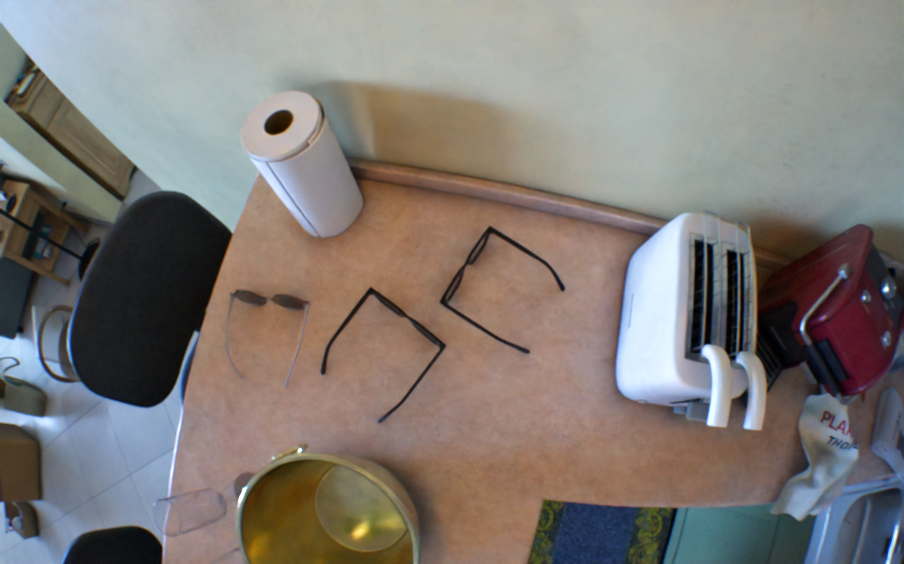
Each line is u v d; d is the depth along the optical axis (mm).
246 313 633
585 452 556
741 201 517
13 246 1164
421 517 530
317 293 643
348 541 514
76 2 319
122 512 1238
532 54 394
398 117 552
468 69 438
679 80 362
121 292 615
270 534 409
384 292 642
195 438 562
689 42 312
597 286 639
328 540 504
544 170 599
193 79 514
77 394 1415
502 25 366
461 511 533
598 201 641
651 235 663
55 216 1580
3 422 1309
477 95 478
